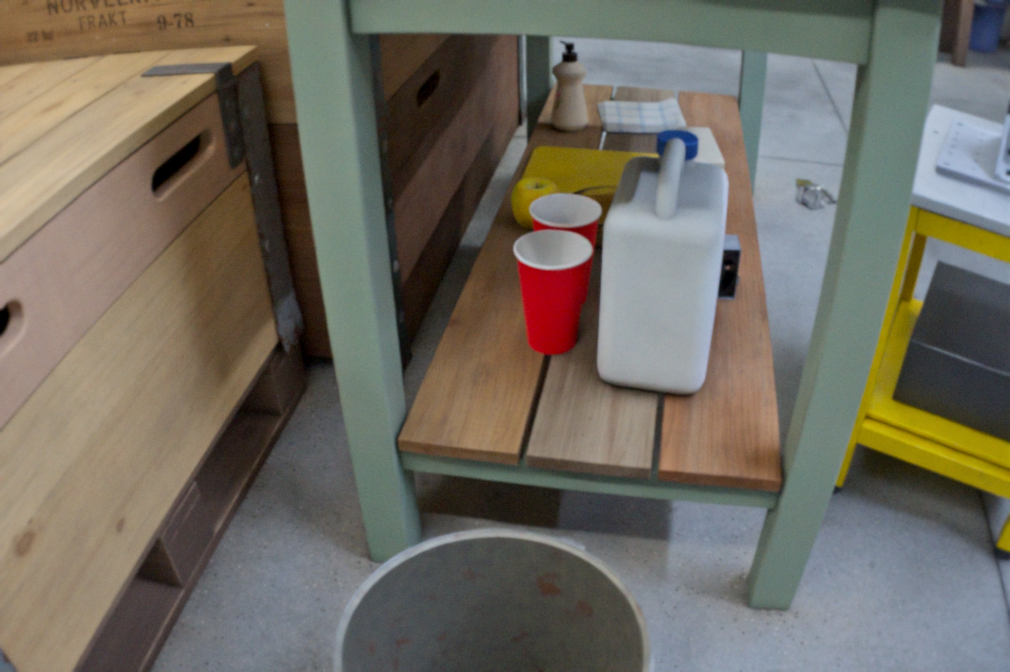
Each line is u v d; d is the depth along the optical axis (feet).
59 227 2.317
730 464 2.850
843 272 2.275
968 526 3.408
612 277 2.923
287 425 4.220
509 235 4.228
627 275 2.894
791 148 6.960
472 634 2.694
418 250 4.688
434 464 3.124
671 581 3.332
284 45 3.485
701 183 2.988
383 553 3.427
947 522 3.445
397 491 3.182
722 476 2.814
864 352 2.407
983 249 2.694
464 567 2.547
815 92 8.243
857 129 2.082
